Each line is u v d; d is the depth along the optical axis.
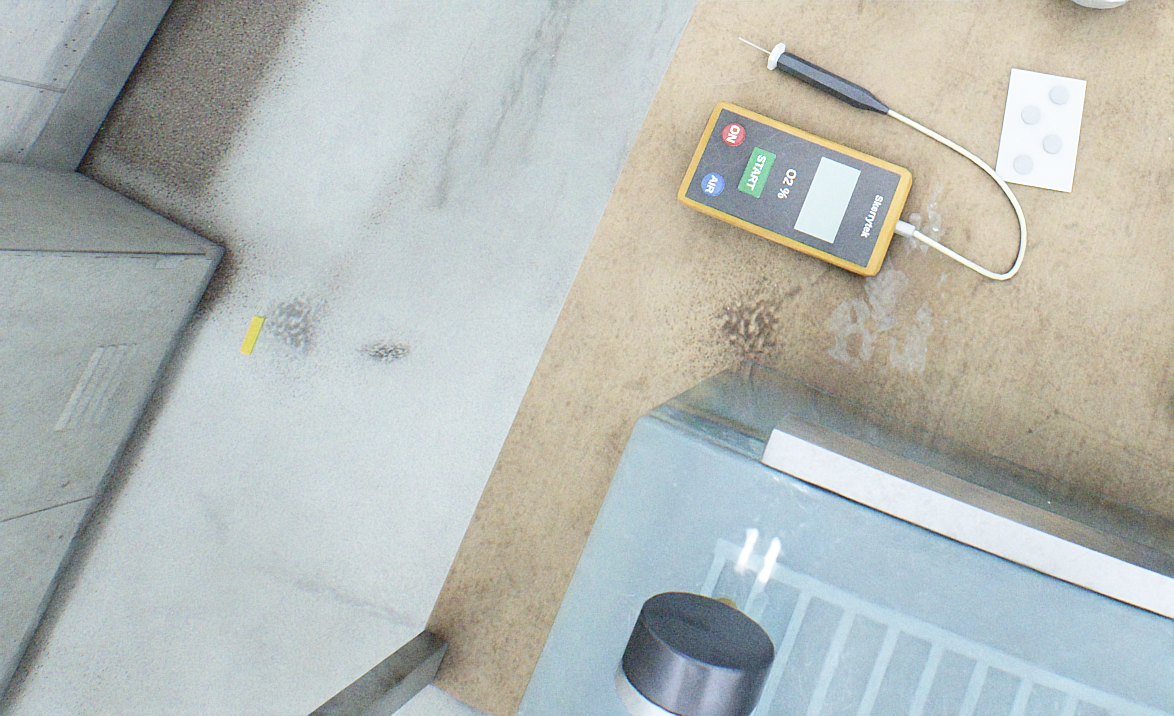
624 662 0.303
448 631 0.582
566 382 0.634
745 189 0.632
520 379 1.466
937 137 0.679
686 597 0.336
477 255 1.531
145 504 1.404
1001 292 0.649
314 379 1.467
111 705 1.307
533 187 1.566
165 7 1.676
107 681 1.318
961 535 0.370
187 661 1.328
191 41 1.662
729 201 0.633
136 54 1.643
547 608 0.587
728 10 0.719
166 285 1.365
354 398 1.457
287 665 1.328
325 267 1.526
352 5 1.678
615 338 0.643
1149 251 0.656
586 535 0.602
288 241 1.541
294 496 1.408
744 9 0.719
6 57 1.399
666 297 0.652
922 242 0.661
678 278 0.656
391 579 1.369
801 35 0.711
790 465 0.380
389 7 1.675
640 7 1.665
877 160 0.645
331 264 1.528
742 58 0.707
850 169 0.638
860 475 0.379
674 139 0.688
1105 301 0.645
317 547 1.384
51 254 1.150
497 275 1.520
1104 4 0.660
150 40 1.664
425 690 1.317
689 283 0.655
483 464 1.424
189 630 1.343
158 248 1.369
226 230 1.548
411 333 1.491
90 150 1.598
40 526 1.245
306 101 1.621
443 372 1.470
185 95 1.628
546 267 1.523
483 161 1.582
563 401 0.630
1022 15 0.713
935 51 0.705
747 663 0.302
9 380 1.132
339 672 1.325
